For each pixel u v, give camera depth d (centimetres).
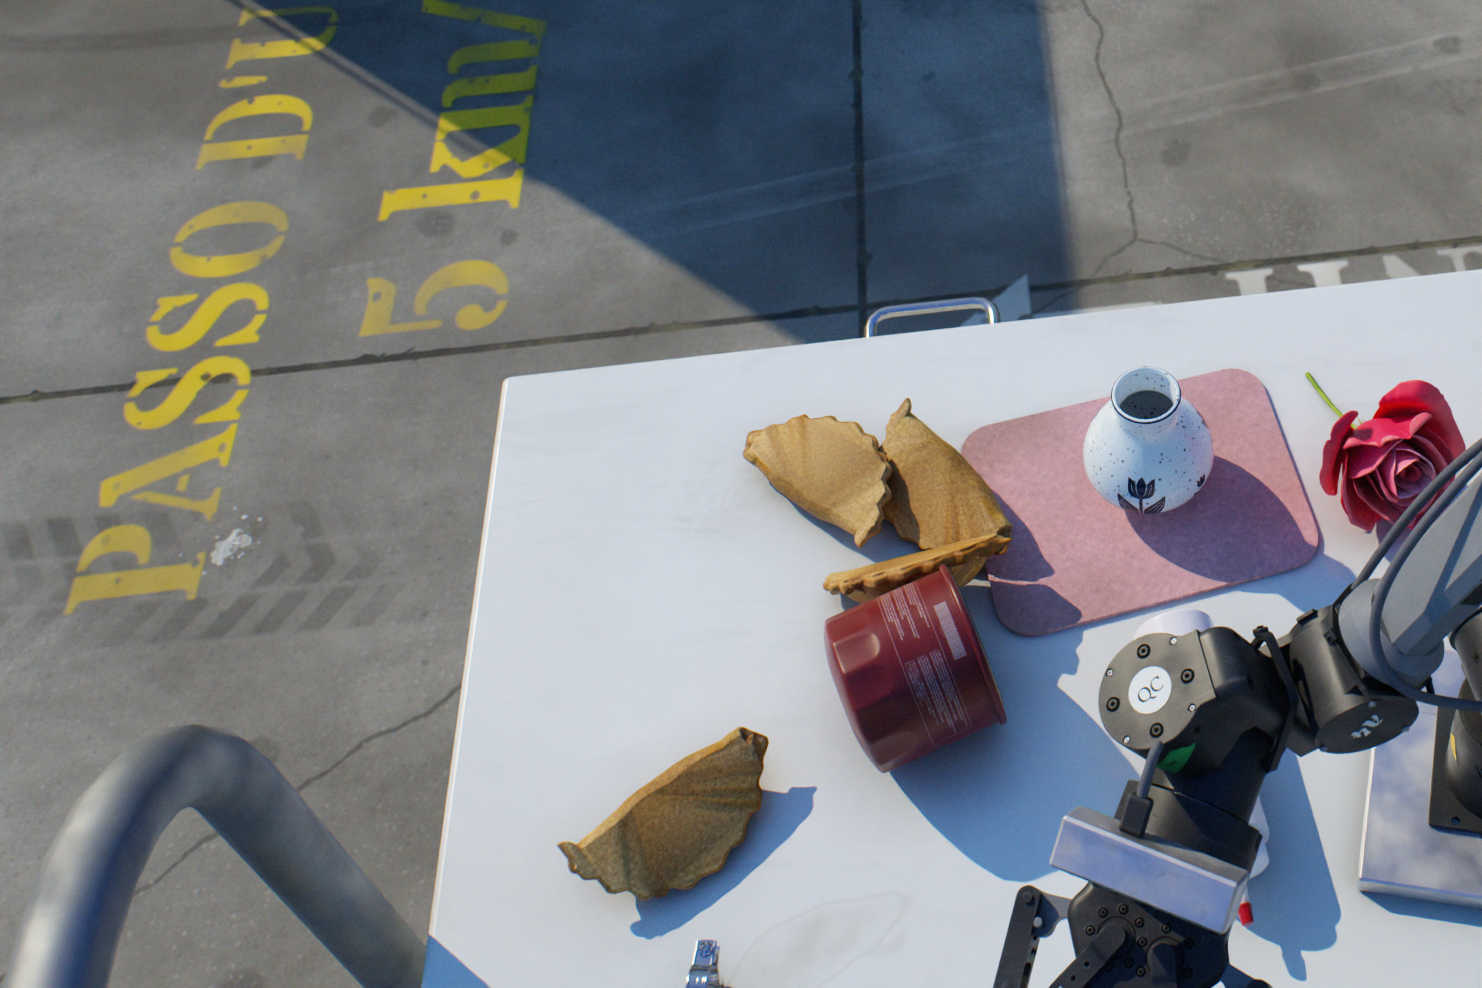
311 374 201.4
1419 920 108.8
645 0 241.0
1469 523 90.0
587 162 222.2
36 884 79.7
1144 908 94.9
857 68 233.2
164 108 227.2
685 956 107.0
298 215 216.3
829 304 208.5
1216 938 93.9
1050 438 130.2
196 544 187.5
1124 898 95.2
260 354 203.1
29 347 203.4
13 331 204.8
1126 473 121.7
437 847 167.4
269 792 95.8
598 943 107.4
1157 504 122.6
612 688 117.9
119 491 191.3
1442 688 116.7
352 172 220.6
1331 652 95.9
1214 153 224.3
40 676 177.9
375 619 182.2
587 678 118.3
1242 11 240.8
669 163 222.3
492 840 111.4
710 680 118.3
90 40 234.8
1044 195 219.6
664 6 240.3
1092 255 213.6
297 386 200.4
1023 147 224.6
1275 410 132.5
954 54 235.0
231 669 178.6
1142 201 219.1
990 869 110.5
